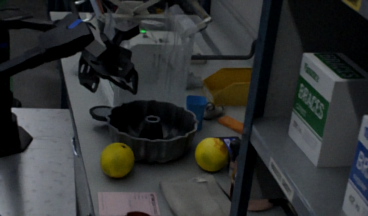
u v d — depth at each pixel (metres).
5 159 2.174
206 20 2.661
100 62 1.667
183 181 1.884
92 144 2.061
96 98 2.344
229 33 2.994
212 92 2.471
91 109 2.143
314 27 1.353
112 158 1.852
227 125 2.242
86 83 1.959
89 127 2.155
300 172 1.221
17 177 2.089
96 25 2.903
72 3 2.837
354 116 1.211
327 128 1.208
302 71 1.280
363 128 1.060
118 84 1.675
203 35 3.008
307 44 1.366
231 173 1.961
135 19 3.014
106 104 2.310
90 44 1.582
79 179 3.128
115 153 1.855
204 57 2.602
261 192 1.499
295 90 1.406
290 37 1.351
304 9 1.331
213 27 3.115
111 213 1.753
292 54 1.368
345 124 1.214
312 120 1.248
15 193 2.013
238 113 2.347
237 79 2.503
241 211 1.500
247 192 1.482
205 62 2.731
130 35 1.659
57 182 2.084
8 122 2.215
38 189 2.042
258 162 1.463
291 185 1.193
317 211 1.116
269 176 1.485
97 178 1.897
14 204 1.965
